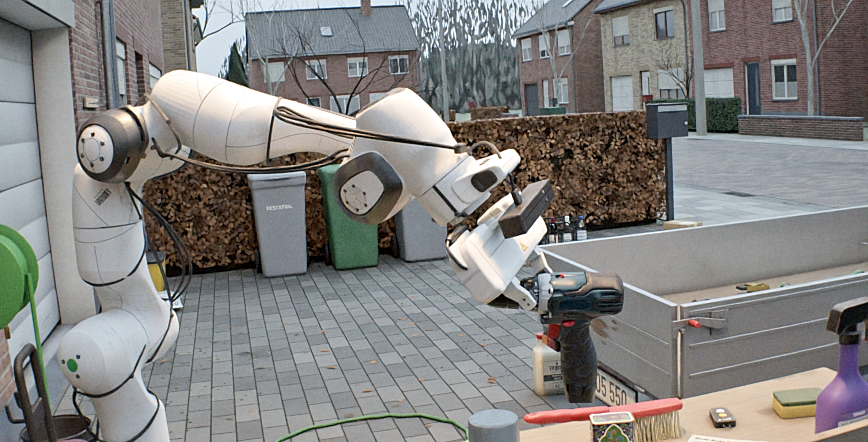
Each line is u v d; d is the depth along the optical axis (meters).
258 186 6.743
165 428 1.298
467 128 8.163
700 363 2.333
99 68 6.729
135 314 1.268
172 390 4.167
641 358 2.510
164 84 1.135
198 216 7.261
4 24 4.670
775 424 1.380
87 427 1.232
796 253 3.734
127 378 1.209
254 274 7.163
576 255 3.419
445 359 4.484
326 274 6.988
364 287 6.401
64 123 5.523
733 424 1.389
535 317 5.222
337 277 6.838
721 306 2.328
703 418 1.443
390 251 7.855
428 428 3.527
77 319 5.685
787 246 3.715
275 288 6.544
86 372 1.154
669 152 7.938
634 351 2.559
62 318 5.653
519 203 0.993
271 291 6.442
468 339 4.836
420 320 5.329
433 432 3.479
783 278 3.675
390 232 7.767
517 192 0.995
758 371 2.396
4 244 2.341
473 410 3.707
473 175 0.994
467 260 0.966
